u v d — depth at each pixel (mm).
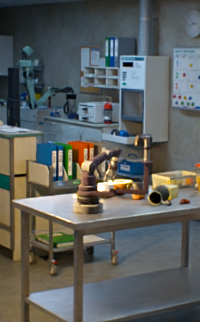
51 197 4913
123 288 5053
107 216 4372
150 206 4664
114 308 4661
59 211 4492
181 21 8624
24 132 6519
